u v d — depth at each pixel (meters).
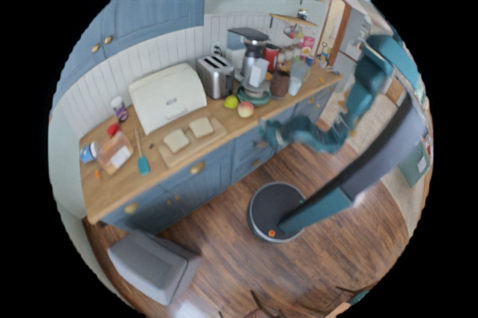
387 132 0.360
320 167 1.847
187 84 0.807
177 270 0.565
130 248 0.543
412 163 1.630
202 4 0.492
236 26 0.978
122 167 0.639
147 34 0.441
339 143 0.566
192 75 0.825
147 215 0.856
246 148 1.123
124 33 0.368
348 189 0.510
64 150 0.579
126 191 0.577
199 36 0.878
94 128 0.749
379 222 1.397
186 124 0.805
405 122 0.239
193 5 0.460
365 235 1.315
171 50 0.829
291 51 1.365
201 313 0.798
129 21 0.342
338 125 0.542
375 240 1.248
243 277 1.098
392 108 3.405
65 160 0.614
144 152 0.703
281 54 1.324
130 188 0.589
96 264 0.669
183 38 0.818
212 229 1.345
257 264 1.182
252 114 0.917
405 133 0.249
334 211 0.603
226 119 0.875
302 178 1.740
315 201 0.722
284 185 1.403
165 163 0.685
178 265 0.599
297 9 1.132
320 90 1.343
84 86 0.528
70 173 0.701
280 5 1.008
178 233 1.277
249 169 1.537
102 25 0.247
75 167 0.737
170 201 0.870
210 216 1.416
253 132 1.021
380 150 0.347
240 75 1.088
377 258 1.066
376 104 3.179
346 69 2.503
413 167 1.611
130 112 0.850
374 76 0.296
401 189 1.703
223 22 0.892
